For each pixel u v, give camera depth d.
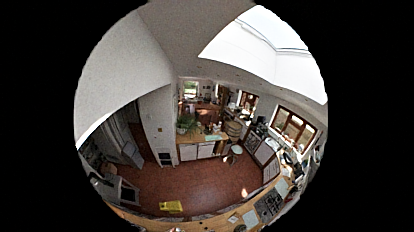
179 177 1.621
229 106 4.161
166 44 0.310
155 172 1.585
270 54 0.645
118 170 1.128
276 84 0.846
